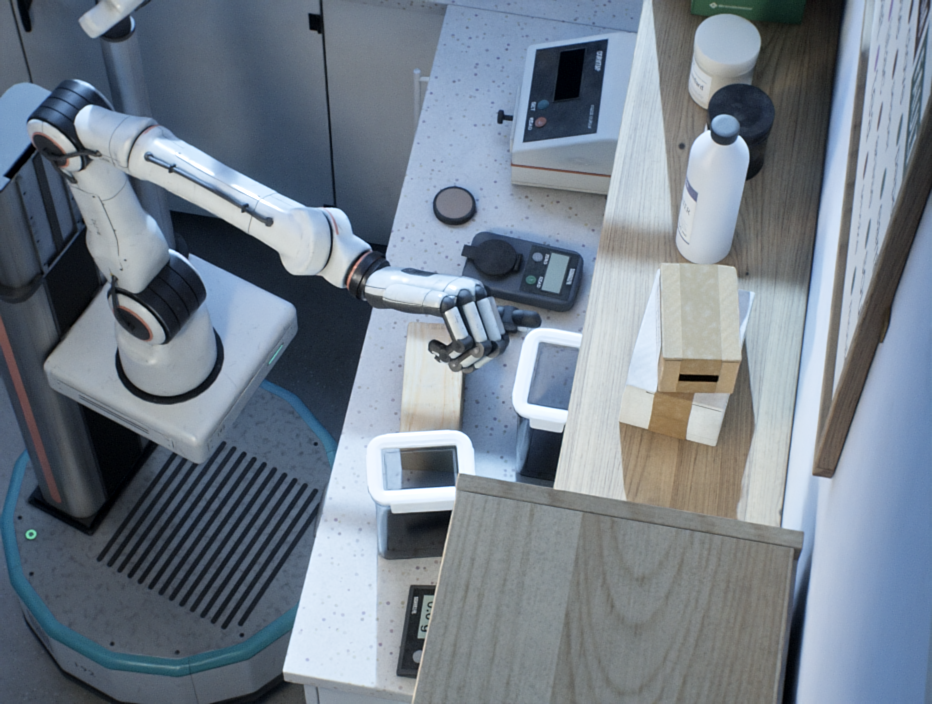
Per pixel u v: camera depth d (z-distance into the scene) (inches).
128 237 117.94
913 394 57.32
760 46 110.85
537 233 131.28
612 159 129.34
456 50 138.84
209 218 174.81
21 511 148.95
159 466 150.94
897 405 60.48
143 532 148.14
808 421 90.95
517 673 76.23
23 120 118.34
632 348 101.05
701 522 79.48
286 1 145.28
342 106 154.16
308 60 150.34
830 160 103.47
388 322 127.76
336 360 167.76
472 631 77.07
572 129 129.12
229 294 131.98
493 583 78.08
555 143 129.10
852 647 61.76
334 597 118.23
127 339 125.35
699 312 94.42
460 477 80.38
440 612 77.45
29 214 119.58
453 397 120.94
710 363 93.38
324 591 118.42
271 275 171.92
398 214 131.93
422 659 76.48
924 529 51.10
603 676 76.20
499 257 128.29
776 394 99.80
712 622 77.35
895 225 62.50
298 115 156.09
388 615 117.69
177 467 150.85
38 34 153.68
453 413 120.39
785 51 110.69
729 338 93.74
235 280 132.56
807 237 104.52
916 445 55.02
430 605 116.93
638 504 79.85
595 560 78.61
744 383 100.10
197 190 107.91
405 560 119.47
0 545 158.98
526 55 138.68
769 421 99.03
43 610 145.04
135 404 127.80
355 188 162.65
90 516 147.96
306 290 171.20
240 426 152.72
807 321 101.21
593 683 76.06
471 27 139.88
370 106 153.53
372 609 117.87
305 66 150.99
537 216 131.96
